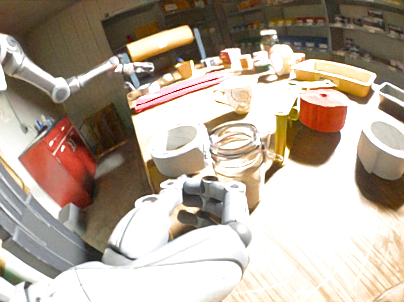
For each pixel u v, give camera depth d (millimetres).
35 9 952
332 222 142
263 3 1506
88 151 2200
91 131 2784
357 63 1140
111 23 2008
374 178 148
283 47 492
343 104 199
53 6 1221
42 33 1559
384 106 240
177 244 71
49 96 2168
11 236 250
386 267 62
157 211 95
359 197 144
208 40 2853
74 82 647
